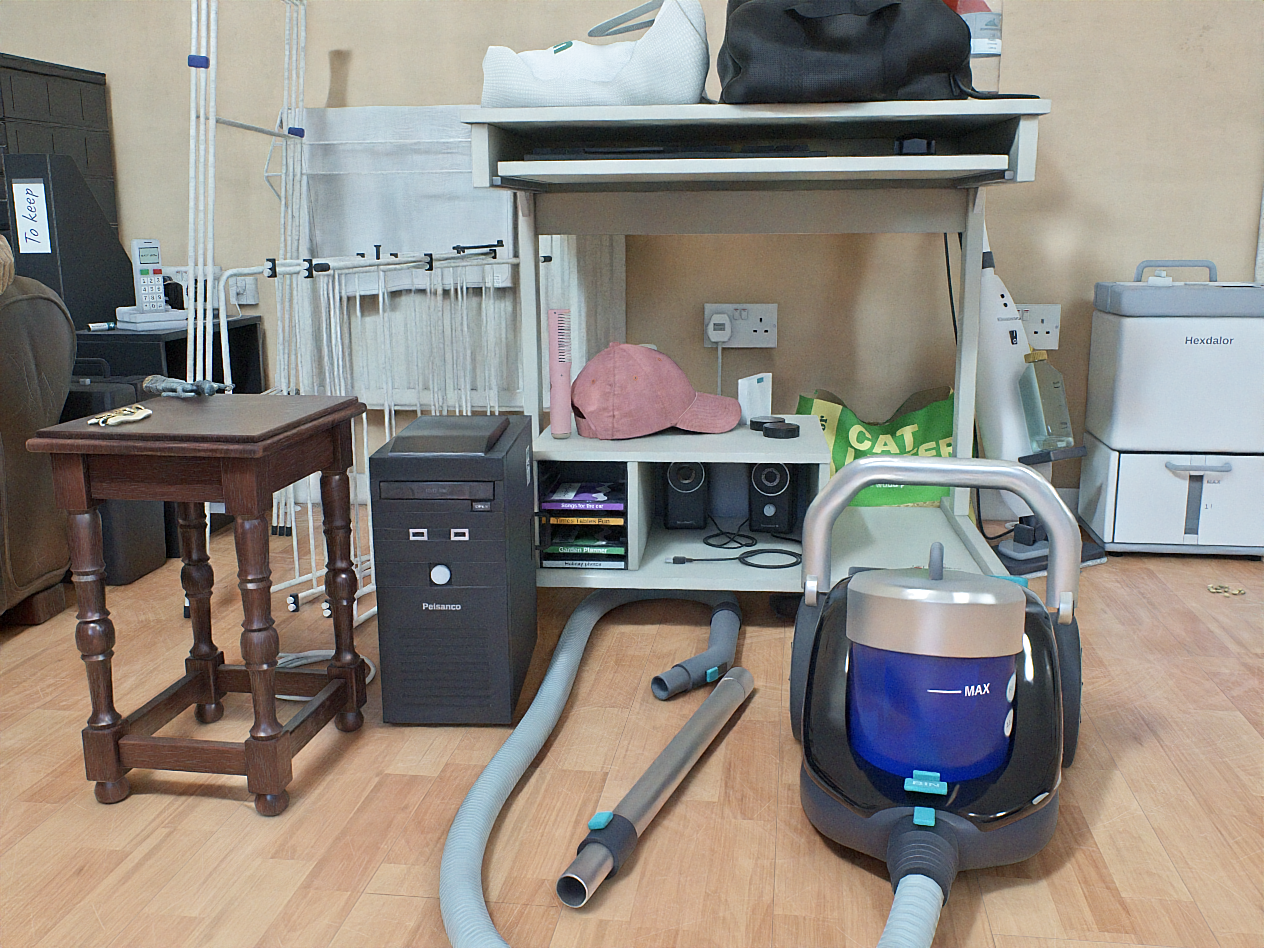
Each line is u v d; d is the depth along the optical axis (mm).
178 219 2583
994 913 1086
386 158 2372
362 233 2381
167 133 2547
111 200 2531
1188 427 2118
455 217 2371
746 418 1964
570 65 1739
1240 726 1474
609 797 1308
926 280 2395
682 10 1673
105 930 1072
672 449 1768
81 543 1238
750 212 1968
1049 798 1129
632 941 1049
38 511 1810
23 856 1197
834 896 1115
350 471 2649
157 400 1399
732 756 1404
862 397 2461
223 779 1358
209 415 1290
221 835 1235
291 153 2236
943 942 1043
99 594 1259
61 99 2352
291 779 1287
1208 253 2313
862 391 2458
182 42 2502
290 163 2240
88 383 2038
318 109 2368
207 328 1805
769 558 1854
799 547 1914
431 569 1449
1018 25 2275
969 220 1923
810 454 1731
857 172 1649
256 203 2552
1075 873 1150
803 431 1905
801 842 1211
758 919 1080
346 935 1061
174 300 2329
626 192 1980
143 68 2525
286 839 1226
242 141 2528
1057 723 1176
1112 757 1393
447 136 2341
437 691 1475
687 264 2454
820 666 1249
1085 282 2355
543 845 1210
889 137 2029
